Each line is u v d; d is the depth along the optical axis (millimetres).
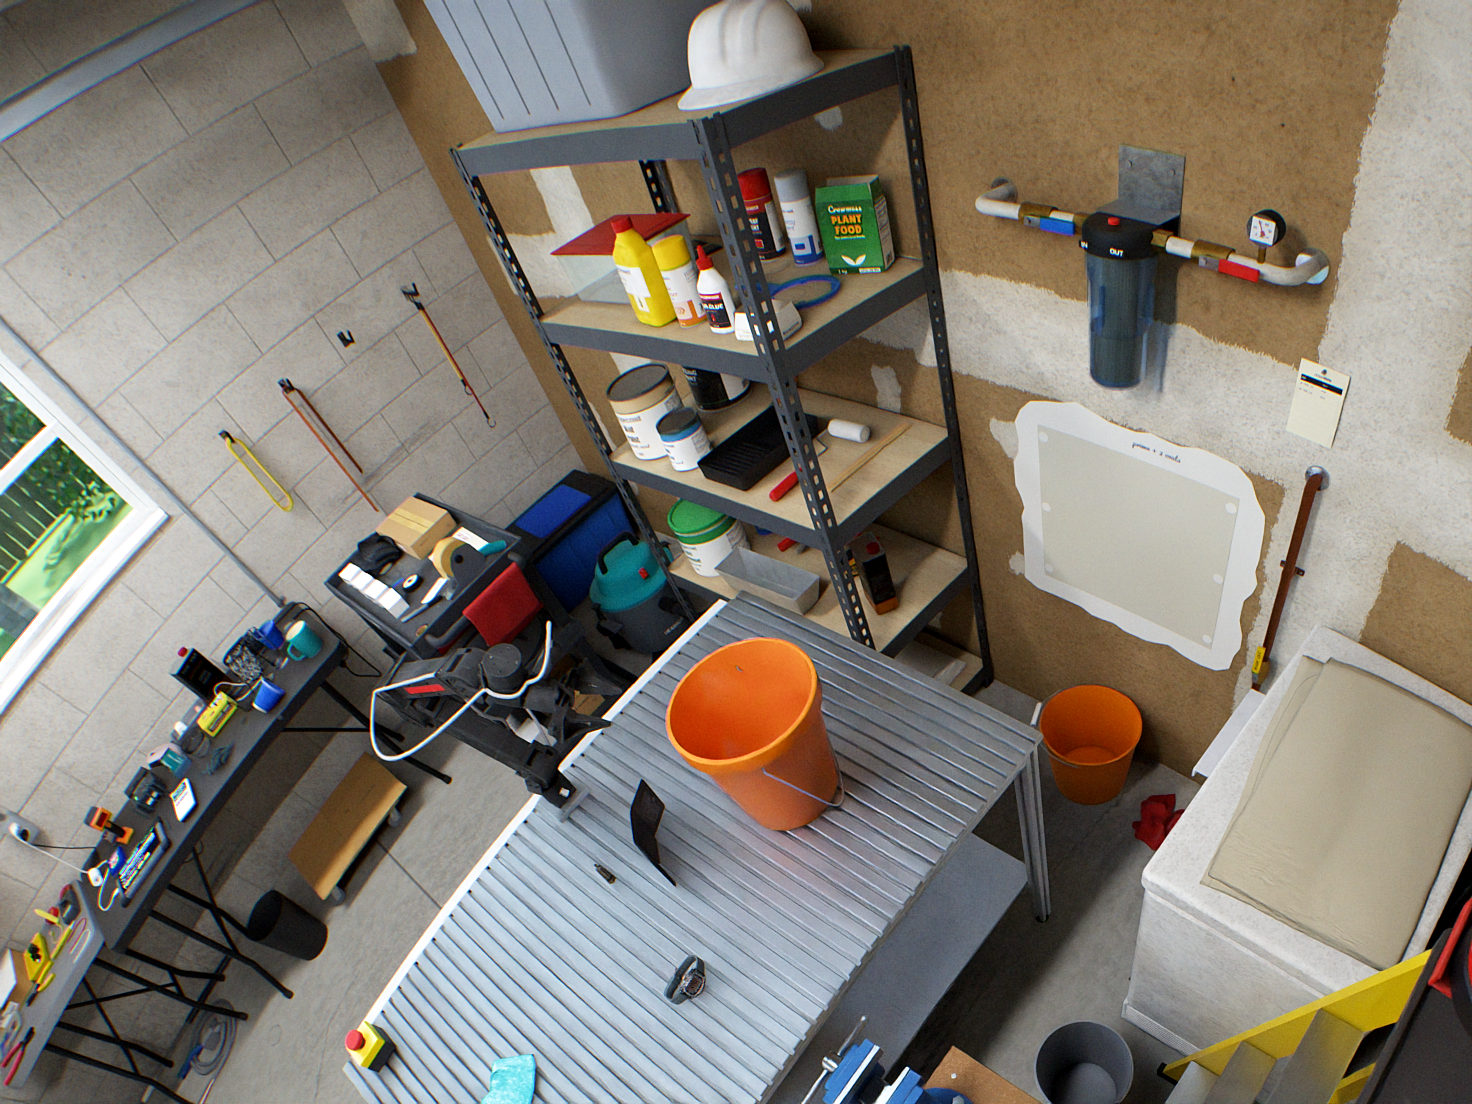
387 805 2258
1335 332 1012
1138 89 778
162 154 779
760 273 953
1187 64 717
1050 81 811
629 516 2829
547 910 1347
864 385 1625
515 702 1055
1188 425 1327
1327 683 1462
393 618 1680
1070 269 1129
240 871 2153
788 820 1352
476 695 999
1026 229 1085
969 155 982
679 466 1582
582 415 1503
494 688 1008
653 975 1306
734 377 1625
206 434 1318
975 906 2005
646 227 1120
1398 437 1119
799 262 1223
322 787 2346
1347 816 1365
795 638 1553
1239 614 1701
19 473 945
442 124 1185
